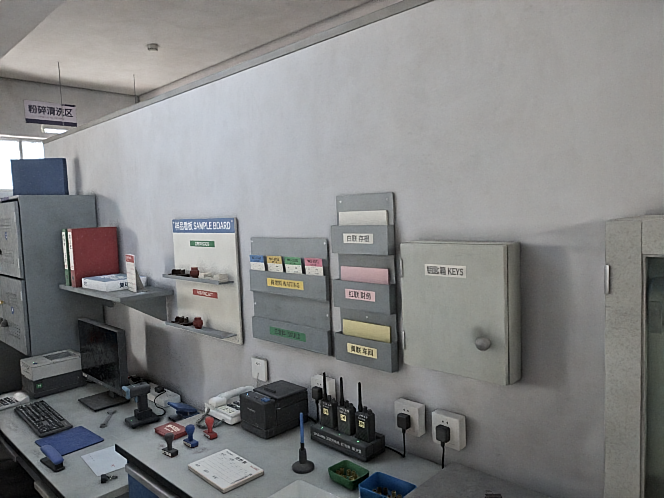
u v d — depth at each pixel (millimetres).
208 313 2230
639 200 1056
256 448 1591
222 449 1593
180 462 1520
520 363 1254
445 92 1350
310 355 1810
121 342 2322
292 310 1846
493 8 1240
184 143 2287
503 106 1242
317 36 1654
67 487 1727
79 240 2675
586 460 1173
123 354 2330
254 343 2039
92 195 3016
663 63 1007
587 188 1124
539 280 1215
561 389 1200
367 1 3976
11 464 2492
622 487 883
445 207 1378
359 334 1615
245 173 1989
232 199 2064
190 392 2432
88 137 3041
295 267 1797
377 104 1511
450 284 1283
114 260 2815
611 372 880
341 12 4177
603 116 1090
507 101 1234
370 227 1519
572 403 1184
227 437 1677
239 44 4870
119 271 2838
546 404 1228
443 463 1381
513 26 1209
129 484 1680
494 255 1194
